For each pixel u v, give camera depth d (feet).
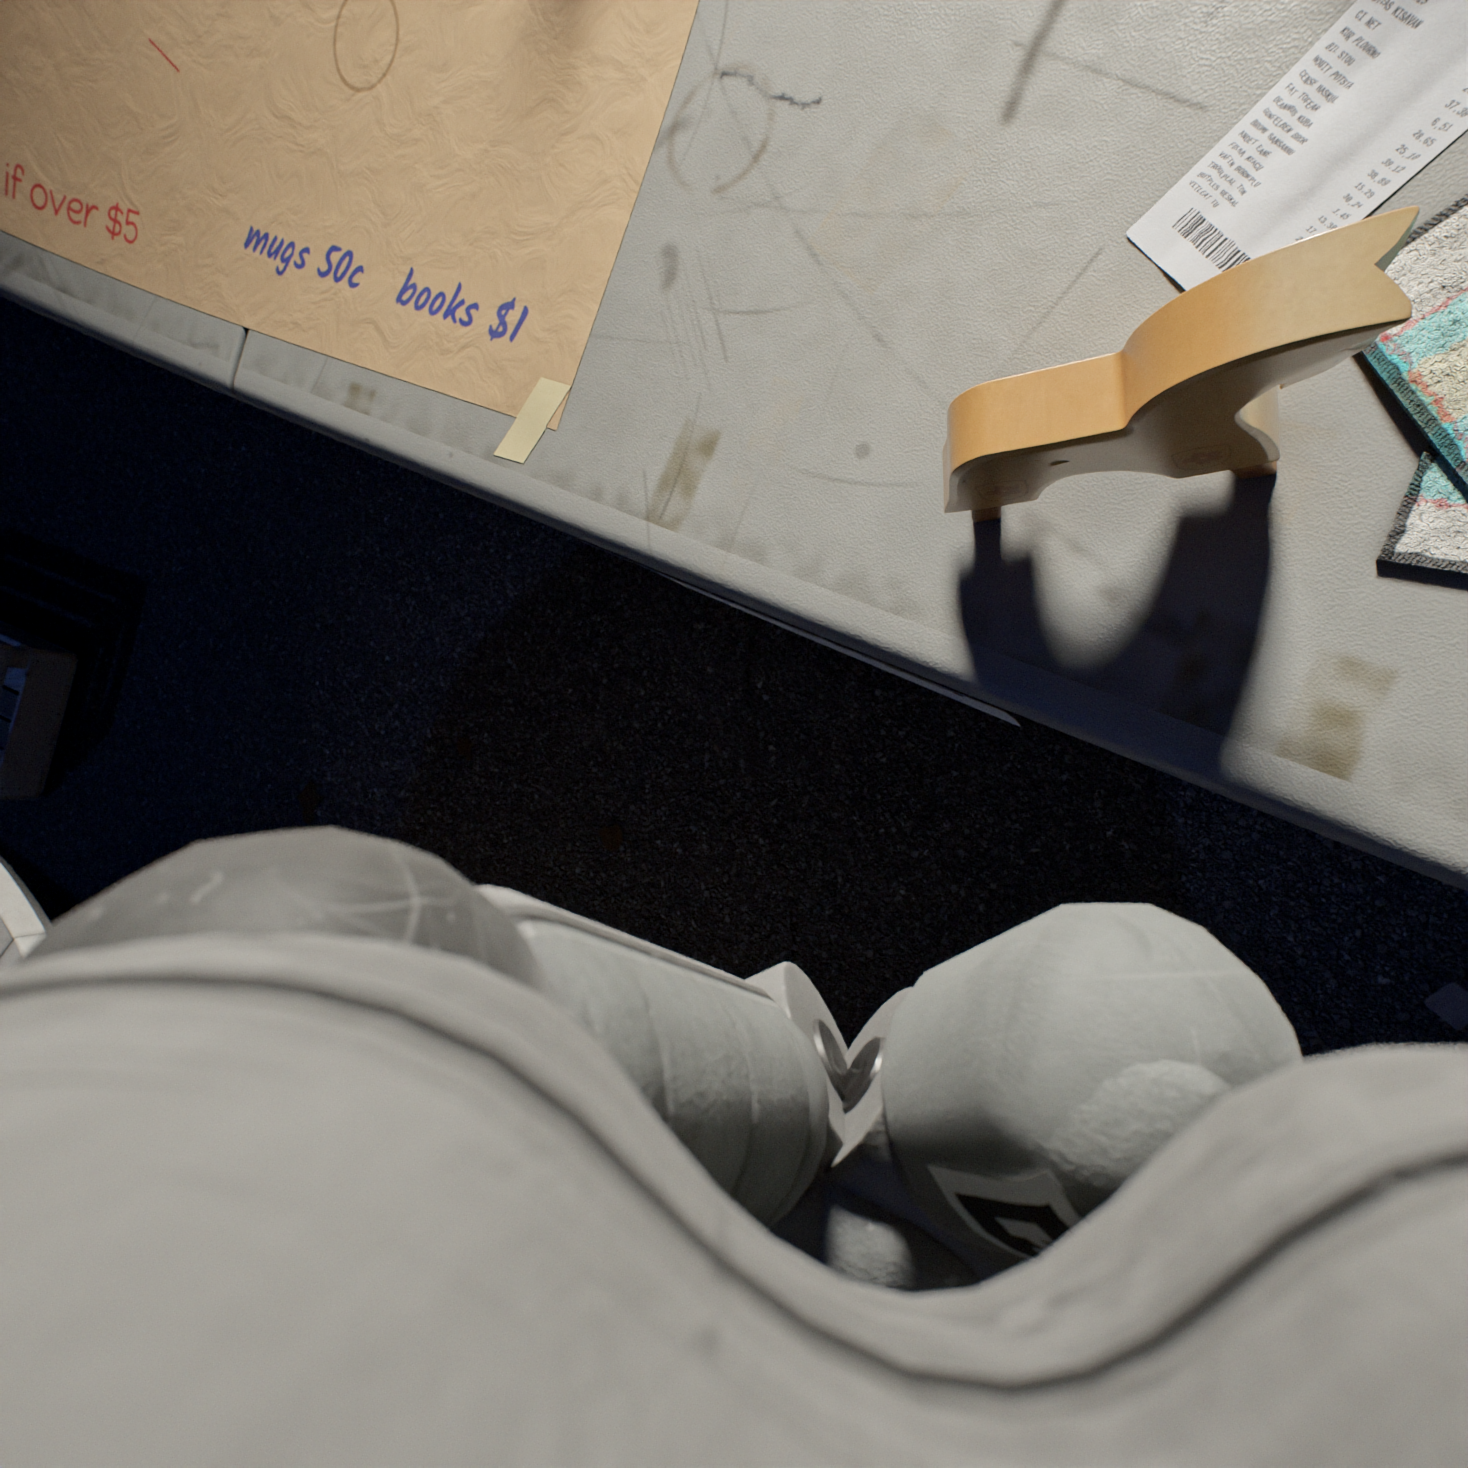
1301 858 3.343
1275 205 1.293
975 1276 0.288
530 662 4.964
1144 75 1.385
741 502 1.640
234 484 6.150
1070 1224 0.212
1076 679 1.371
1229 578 1.290
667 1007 0.191
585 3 1.856
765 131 1.662
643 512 1.732
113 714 6.587
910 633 1.488
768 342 1.635
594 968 0.171
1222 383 0.989
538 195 1.889
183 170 2.392
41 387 7.122
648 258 1.760
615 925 4.624
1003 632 1.422
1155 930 0.227
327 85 2.176
